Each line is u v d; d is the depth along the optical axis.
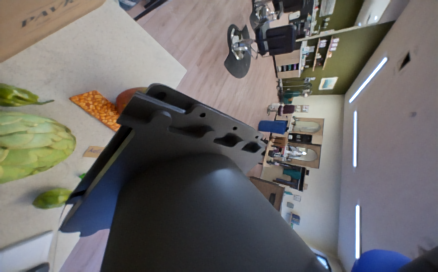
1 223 0.183
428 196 1.664
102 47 0.243
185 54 1.420
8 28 0.103
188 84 1.519
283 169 5.610
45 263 0.214
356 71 4.674
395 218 2.097
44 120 0.156
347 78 5.082
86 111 0.235
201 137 0.050
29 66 0.183
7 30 0.105
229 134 0.064
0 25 0.093
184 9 1.325
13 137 0.126
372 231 2.573
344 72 4.837
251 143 0.077
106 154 0.055
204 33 1.611
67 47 0.208
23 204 0.196
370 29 3.342
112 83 0.263
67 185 0.232
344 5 5.967
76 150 0.235
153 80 0.332
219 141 0.062
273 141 4.610
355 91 4.800
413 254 1.720
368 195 2.908
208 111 0.051
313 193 4.812
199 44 1.569
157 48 0.328
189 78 1.518
